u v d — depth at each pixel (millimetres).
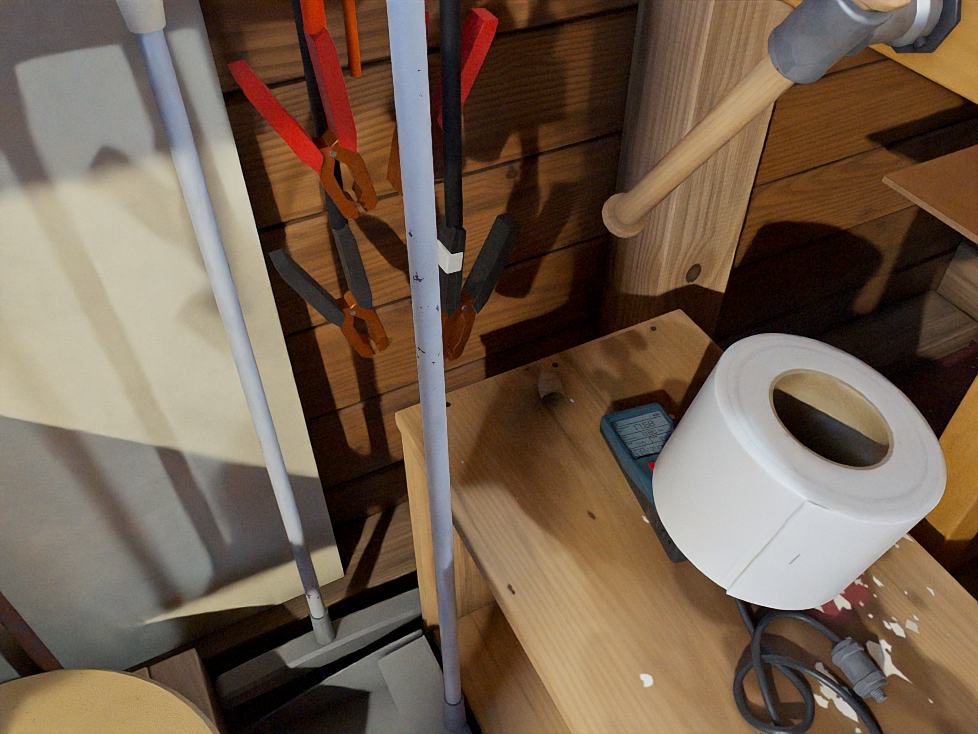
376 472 1013
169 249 655
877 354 1263
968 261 1309
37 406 682
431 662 869
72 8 532
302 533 770
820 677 524
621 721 510
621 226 607
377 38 656
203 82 594
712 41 686
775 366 546
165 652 928
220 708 917
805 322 1254
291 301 783
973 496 604
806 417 579
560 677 530
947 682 527
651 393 703
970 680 529
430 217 398
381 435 968
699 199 806
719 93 727
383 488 1035
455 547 830
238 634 944
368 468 996
